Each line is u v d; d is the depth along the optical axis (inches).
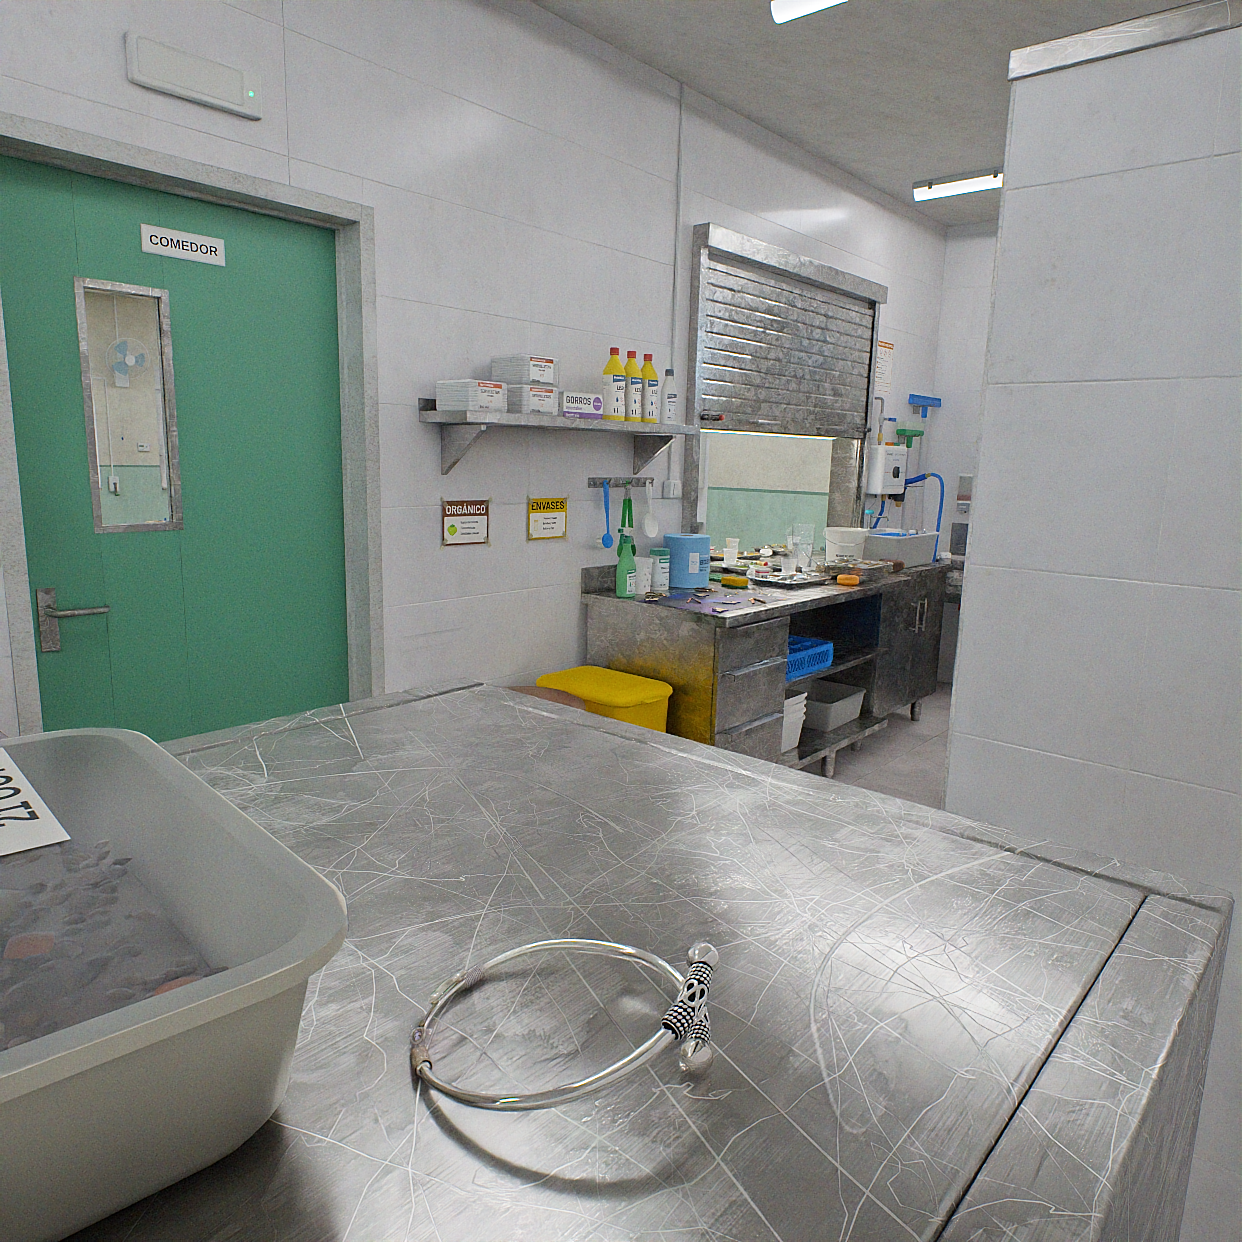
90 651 90.68
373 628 110.45
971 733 64.96
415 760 15.83
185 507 95.79
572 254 127.24
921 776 163.50
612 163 130.71
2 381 78.01
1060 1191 6.77
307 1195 6.57
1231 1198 57.49
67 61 78.56
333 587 110.64
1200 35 51.16
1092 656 59.00
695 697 126.07
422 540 114.51
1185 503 54.52
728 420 159.14
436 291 110.84
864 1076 7.98
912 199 198.42
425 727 17.73
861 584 155.62
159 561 94.55
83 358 86.47
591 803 14.08
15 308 81.83
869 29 120.81
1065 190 56.73
